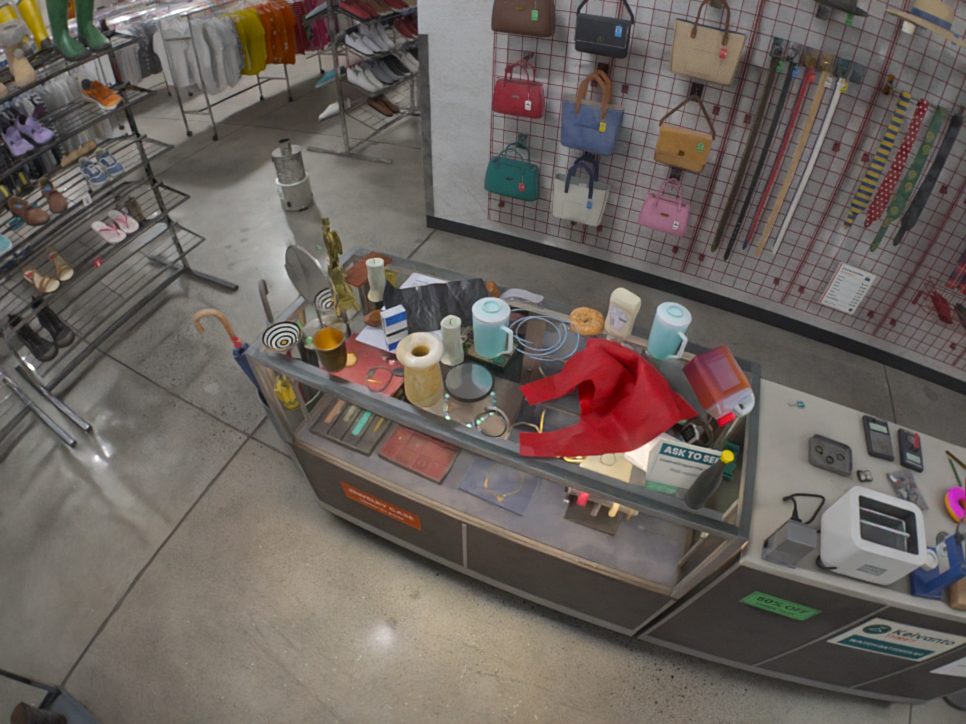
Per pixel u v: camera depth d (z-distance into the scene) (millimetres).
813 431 1094
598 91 2264
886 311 2282
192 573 1638
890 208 1846
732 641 1224
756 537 906
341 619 1576
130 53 4597
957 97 1457
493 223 3091
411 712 1365
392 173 3910
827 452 1046
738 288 2670
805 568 850
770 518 935
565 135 2307
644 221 2440
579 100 2146
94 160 4473
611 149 2266
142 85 6743
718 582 1000
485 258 3081
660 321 1100
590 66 2191
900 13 1206
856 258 2219
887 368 2497
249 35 4222
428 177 3036
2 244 1503
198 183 3873
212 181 3887
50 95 2651
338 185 3764
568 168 2590
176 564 1654
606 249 2883
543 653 1518
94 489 1838
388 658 1490
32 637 1326
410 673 1458
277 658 1455
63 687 1128
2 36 1204
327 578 1680
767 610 1018
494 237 3159
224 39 3902
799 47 1687
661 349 1143
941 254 1957
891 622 851
